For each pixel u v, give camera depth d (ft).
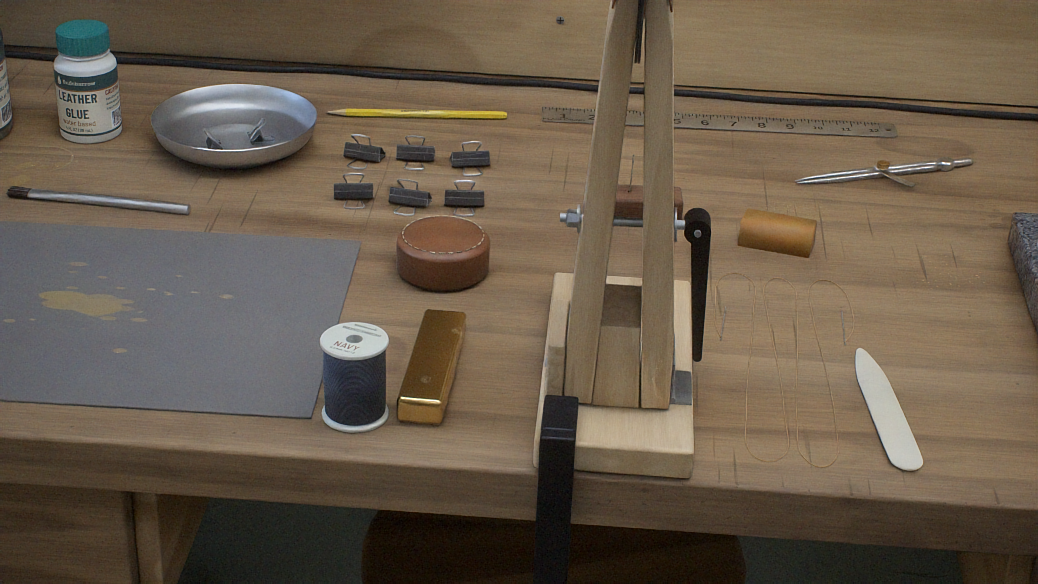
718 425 3.836
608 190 3.500
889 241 4.621
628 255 4.505
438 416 3.777
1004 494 3.647
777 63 5.419
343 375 3.700
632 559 4.819
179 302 4.207
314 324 4.139
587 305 3.630
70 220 4.569
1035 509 3.617
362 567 4.755
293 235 4.538
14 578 4.073
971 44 5.344
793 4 5.325
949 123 5.308
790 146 5.123
